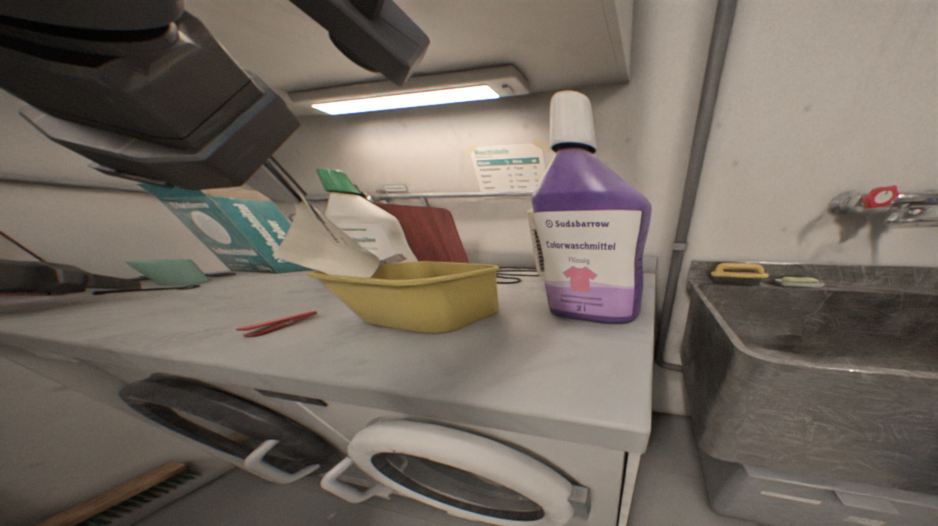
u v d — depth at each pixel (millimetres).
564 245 243
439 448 308
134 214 610
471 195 643
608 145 538
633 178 567
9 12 79
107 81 98
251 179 177
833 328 599
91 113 107
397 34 98
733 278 612
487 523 668
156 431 676
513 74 428
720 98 461
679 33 423
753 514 643
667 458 868
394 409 176
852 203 477
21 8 79
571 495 363
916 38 381
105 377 509
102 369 505
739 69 435
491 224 703
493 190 642
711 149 509
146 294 397
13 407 516
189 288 434
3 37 87
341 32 91
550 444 318
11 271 291
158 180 130
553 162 215
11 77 94
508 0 307
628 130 516
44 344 243
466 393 160
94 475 604
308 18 336
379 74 454
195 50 118
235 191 525
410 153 627
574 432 146
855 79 417
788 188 524
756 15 396
